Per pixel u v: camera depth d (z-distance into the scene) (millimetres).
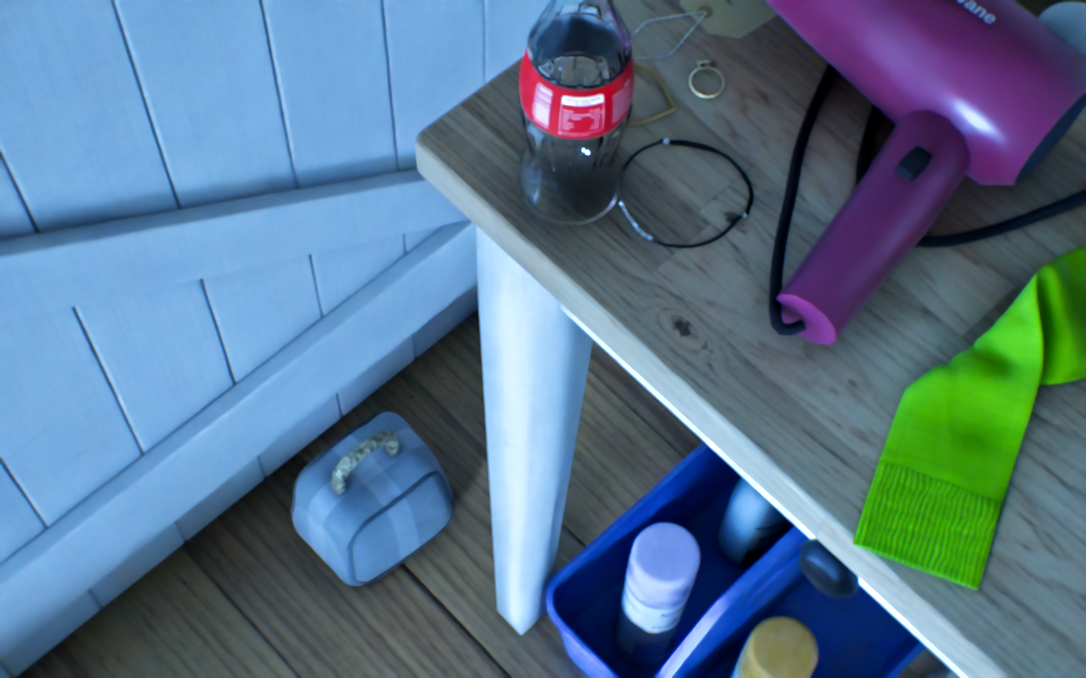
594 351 1599
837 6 776
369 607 1466
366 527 1380
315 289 1322
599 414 1567
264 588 1472
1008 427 733
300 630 1454
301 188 1192
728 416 737
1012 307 747
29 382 1107
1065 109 742
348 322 1367
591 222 786
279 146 1132
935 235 788
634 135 811
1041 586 701
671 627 1360
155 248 1077
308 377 1384
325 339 1357
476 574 1484
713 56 837
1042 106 739
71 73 919
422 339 1556
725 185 798
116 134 988
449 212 1367
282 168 1155
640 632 1366
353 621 1459
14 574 1248
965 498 718
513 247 794
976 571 702
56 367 1119
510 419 1059
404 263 1393
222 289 1212
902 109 773
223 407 1322
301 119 1129
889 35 762
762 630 1238
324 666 1438
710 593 1478
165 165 1052
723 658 1448
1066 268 771
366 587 1475
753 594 1327
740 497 1397
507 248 800
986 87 744
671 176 800
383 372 1542
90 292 1056
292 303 1309
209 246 1125
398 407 1564
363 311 1373
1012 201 798
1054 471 728
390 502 1389
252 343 1306
